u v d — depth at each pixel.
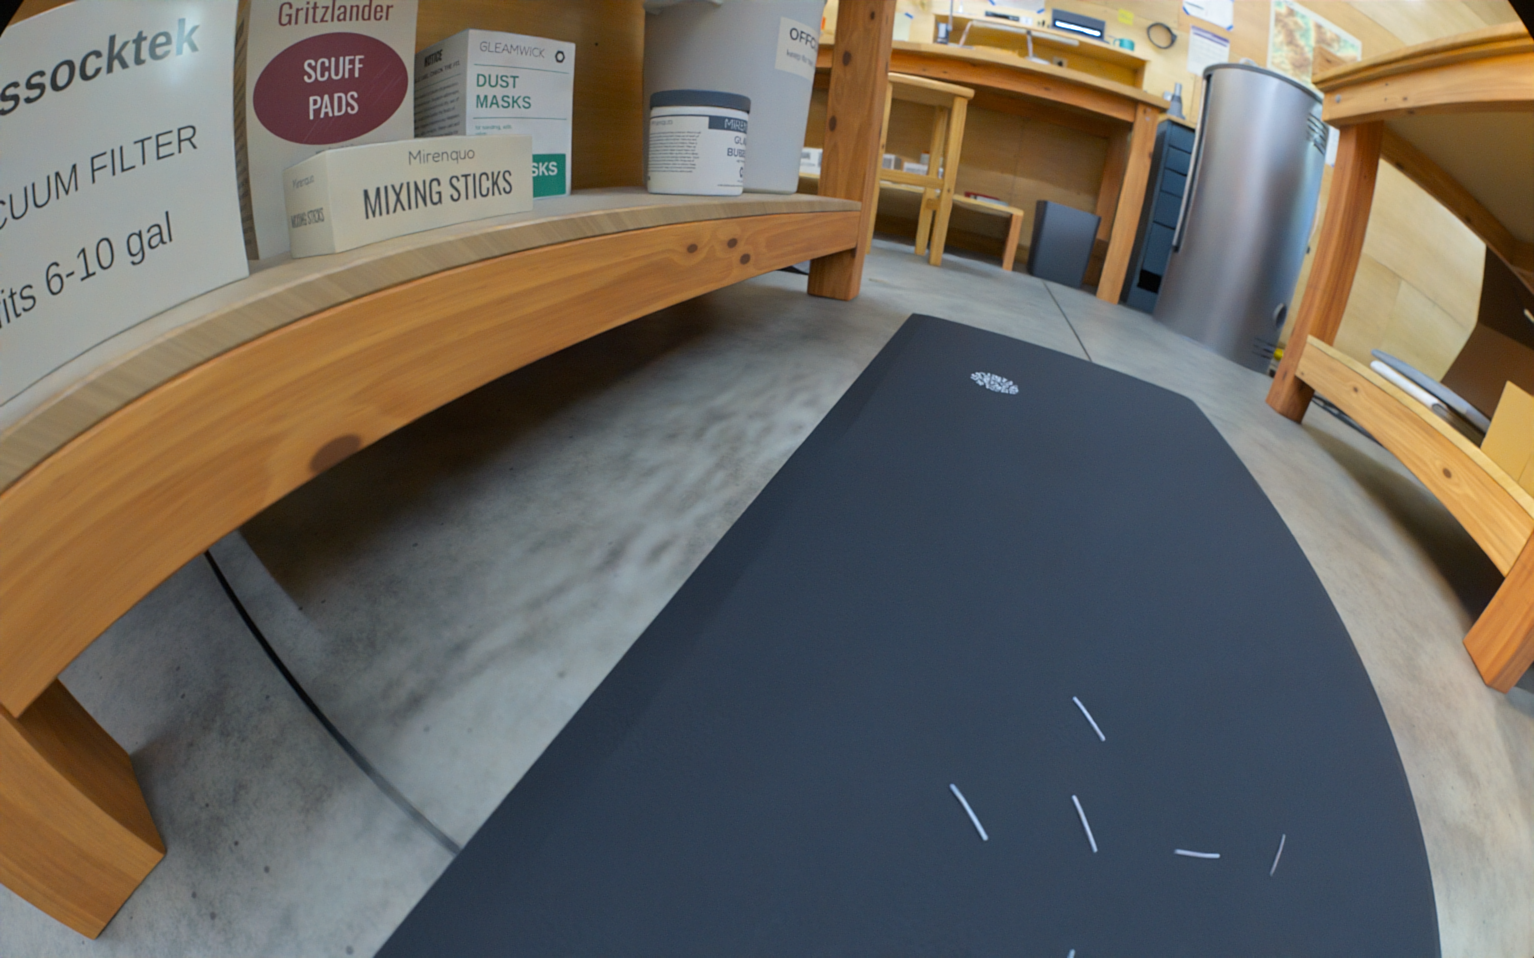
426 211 0.249
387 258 0.186
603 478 0.401
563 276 0.300
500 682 0.239
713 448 0.453
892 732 0.227
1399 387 0.529
